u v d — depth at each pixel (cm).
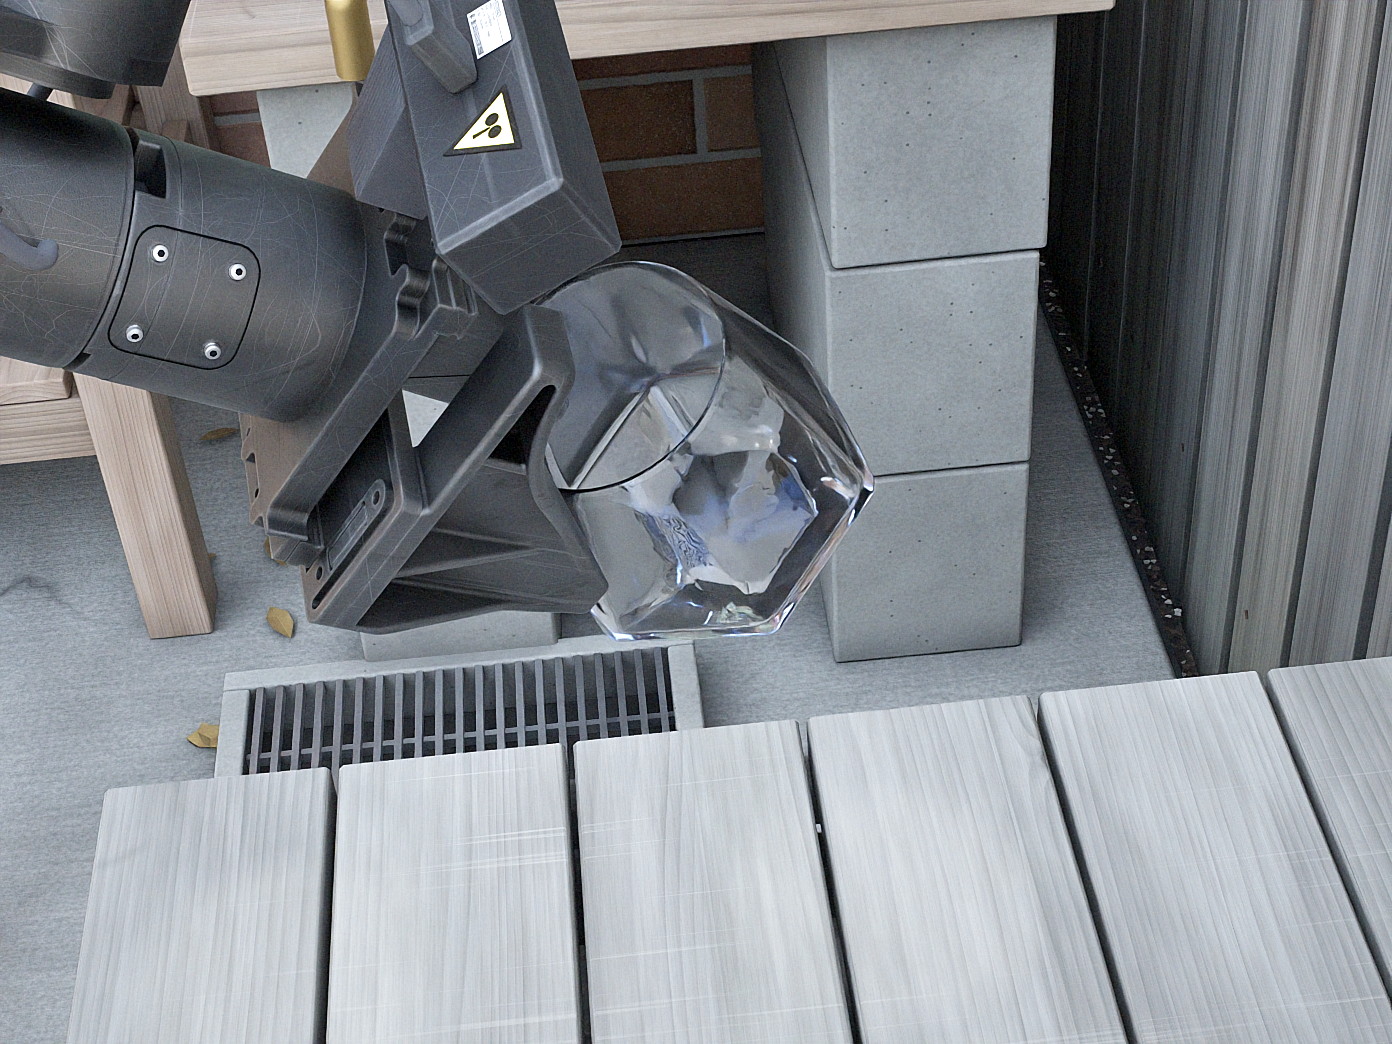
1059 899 75.6
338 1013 73.7
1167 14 158.3
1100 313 190.0
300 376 51.0
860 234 142.2
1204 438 159.6
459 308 49.1
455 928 76.2
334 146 53.9
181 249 48.5
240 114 199.7
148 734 164.7
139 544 166.6
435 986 74.4
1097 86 181.8
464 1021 73.2
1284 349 138.9
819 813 81.1
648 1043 72.1
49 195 46.9
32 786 161.3
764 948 74.8
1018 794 79.4
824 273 144.6
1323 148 127.5
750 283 205.5
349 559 53.1
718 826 79.1
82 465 190.4
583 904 77.0
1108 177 181.8
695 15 129.7
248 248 49.4
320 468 52.3
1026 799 79.2
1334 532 132.7
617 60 199.5
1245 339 146.4
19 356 49.1
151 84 48.1
